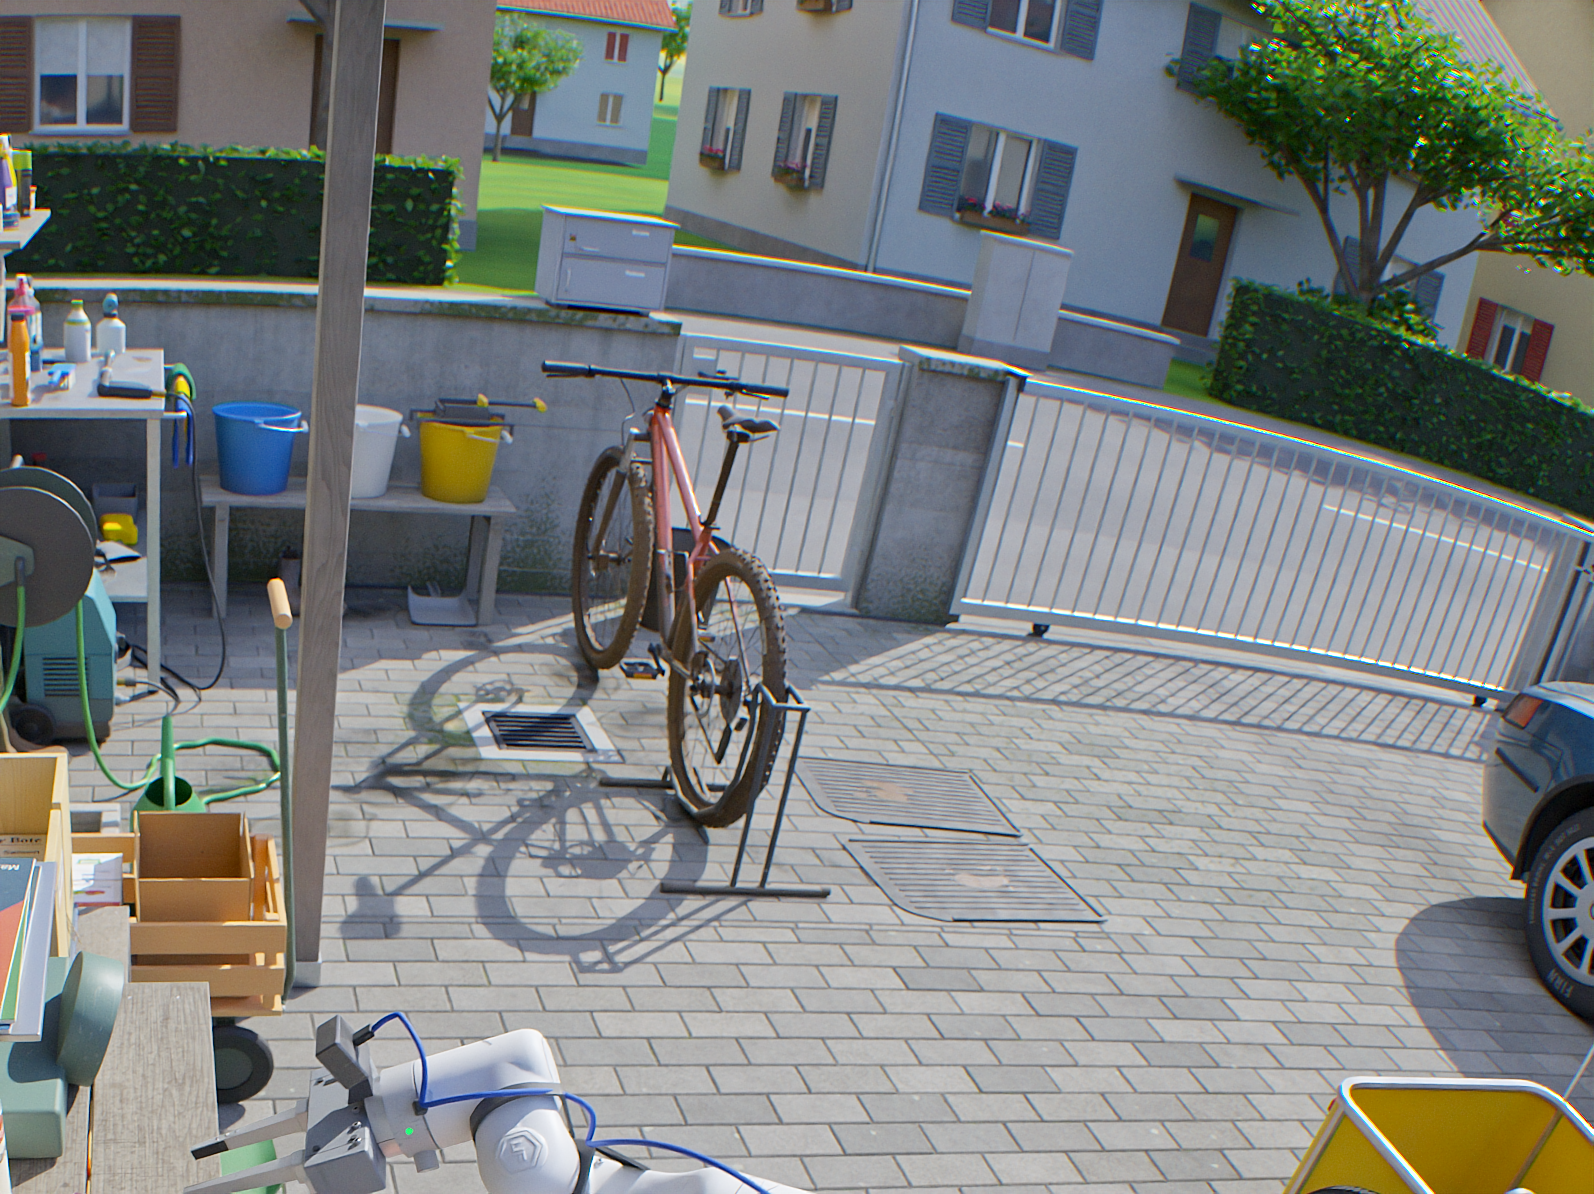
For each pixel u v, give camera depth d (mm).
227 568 5173
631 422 4940
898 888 3655
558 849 3675
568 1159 1085
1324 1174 2226
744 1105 2883
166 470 4906
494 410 4874
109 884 2617
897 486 5164
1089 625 5526
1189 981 3437
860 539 5354
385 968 3180
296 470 4956
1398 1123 2296
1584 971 3480
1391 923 3850
